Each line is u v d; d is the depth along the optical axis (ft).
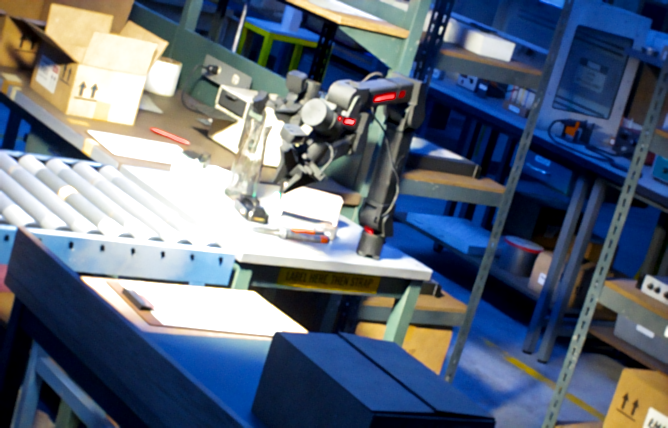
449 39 16.530
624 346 21.576
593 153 22.096
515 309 24.488
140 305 9.634
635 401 13.334
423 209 30.036
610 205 37.098
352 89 11.417
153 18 18.222
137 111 15.575
